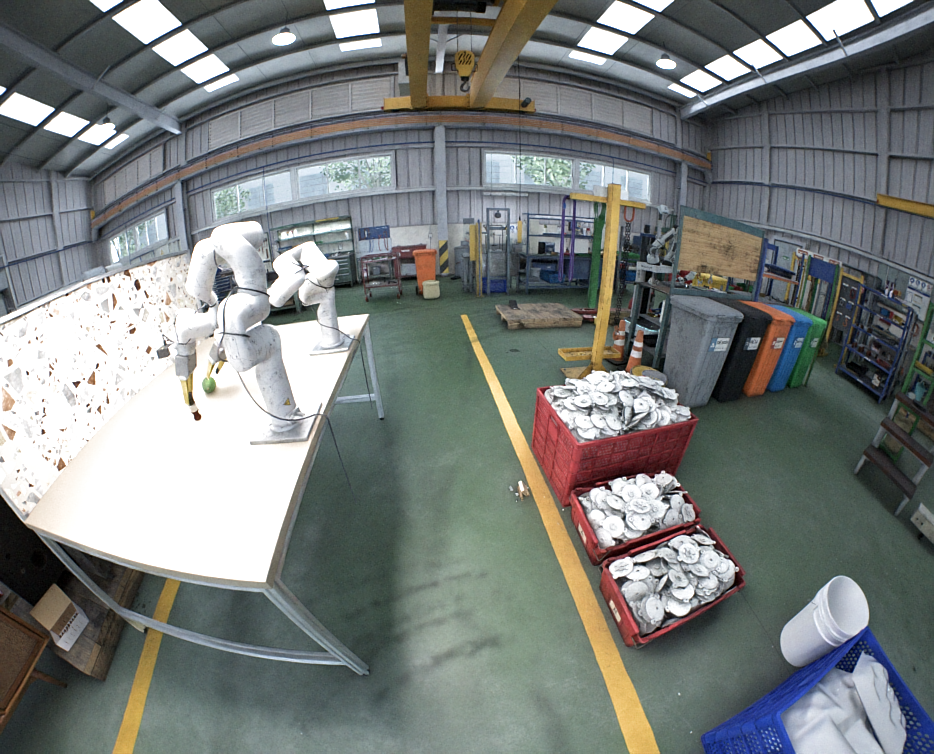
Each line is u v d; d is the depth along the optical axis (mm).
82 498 471
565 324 4302
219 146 5486
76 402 662
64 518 375
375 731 661
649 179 7986
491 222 8205
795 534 1165
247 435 852
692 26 2861
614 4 2992
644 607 895
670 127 7151
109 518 459
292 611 537
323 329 1421
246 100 5116
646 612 870
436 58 5384
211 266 654
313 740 574
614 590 994
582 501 1404
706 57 3755
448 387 2827
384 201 7524
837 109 2234
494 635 1032
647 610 864
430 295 5870
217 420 920
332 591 1170
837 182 3382
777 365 2488
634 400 1542
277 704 666
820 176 3836
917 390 1042
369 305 5698
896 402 1125
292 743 537
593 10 3351
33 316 387
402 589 1212
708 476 1710
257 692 683
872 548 799
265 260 7407
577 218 5831
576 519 1459
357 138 6539
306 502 1629
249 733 510
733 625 869
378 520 1553
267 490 662
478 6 2836
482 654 962
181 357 779
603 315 2561
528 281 6035
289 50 3913
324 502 1640
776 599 888
